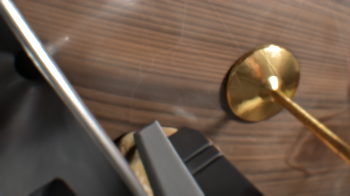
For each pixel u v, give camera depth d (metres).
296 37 0.164
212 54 0.151
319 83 0.175
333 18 0.170
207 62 0.151
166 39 0.143
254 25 0.155
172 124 0.151
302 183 0.190
